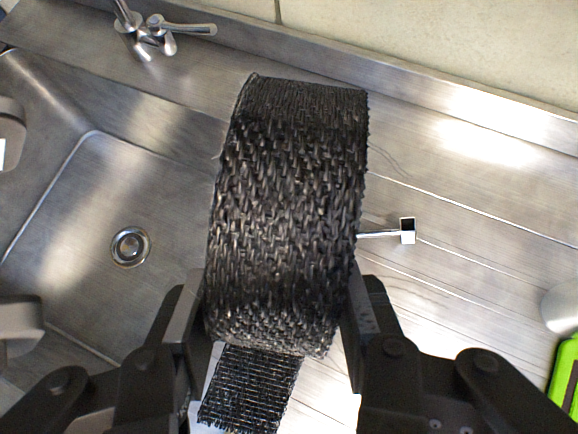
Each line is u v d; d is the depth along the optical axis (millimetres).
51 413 76
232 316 102
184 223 745
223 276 95
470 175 458
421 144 479
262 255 93
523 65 395
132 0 556
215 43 568
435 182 460
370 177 471
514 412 69
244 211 92
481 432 79
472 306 408
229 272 95
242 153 94
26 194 759
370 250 440
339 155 95
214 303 100
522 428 66
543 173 450
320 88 113
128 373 85
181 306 108
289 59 525
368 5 414
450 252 430
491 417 71
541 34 355
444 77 439
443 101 468
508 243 427
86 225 765
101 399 85
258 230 92
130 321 691
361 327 95
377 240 443
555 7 327
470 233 435
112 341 682
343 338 116
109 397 85
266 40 510
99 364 636
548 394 367
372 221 452
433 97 469
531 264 417
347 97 109
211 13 511
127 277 720
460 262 425
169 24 483
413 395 75
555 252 418
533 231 429
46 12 631
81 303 711
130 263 727
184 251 726
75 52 592
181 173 783
